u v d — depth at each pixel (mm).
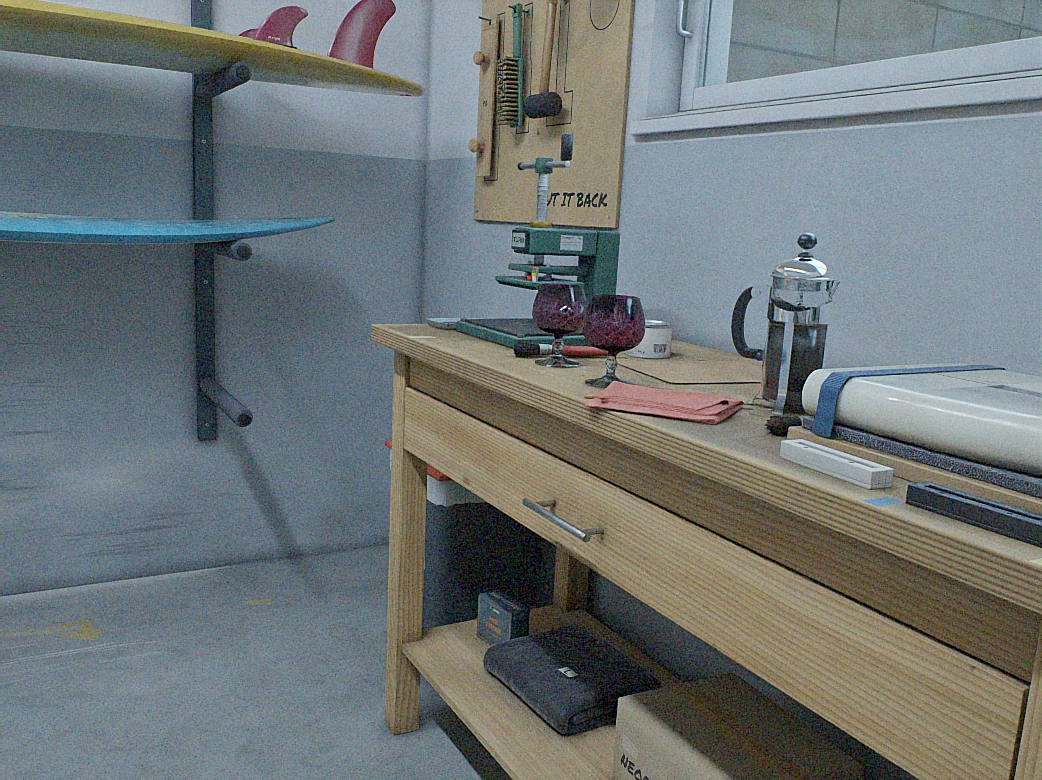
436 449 1725
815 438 983
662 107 1954
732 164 1715
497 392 1407
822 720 1584
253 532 2914
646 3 1919
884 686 845
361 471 3055
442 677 1830
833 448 962
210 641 2384
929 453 873
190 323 2698
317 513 3007
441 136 2844
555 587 2201
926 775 810
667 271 1899
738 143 1698
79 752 1879
